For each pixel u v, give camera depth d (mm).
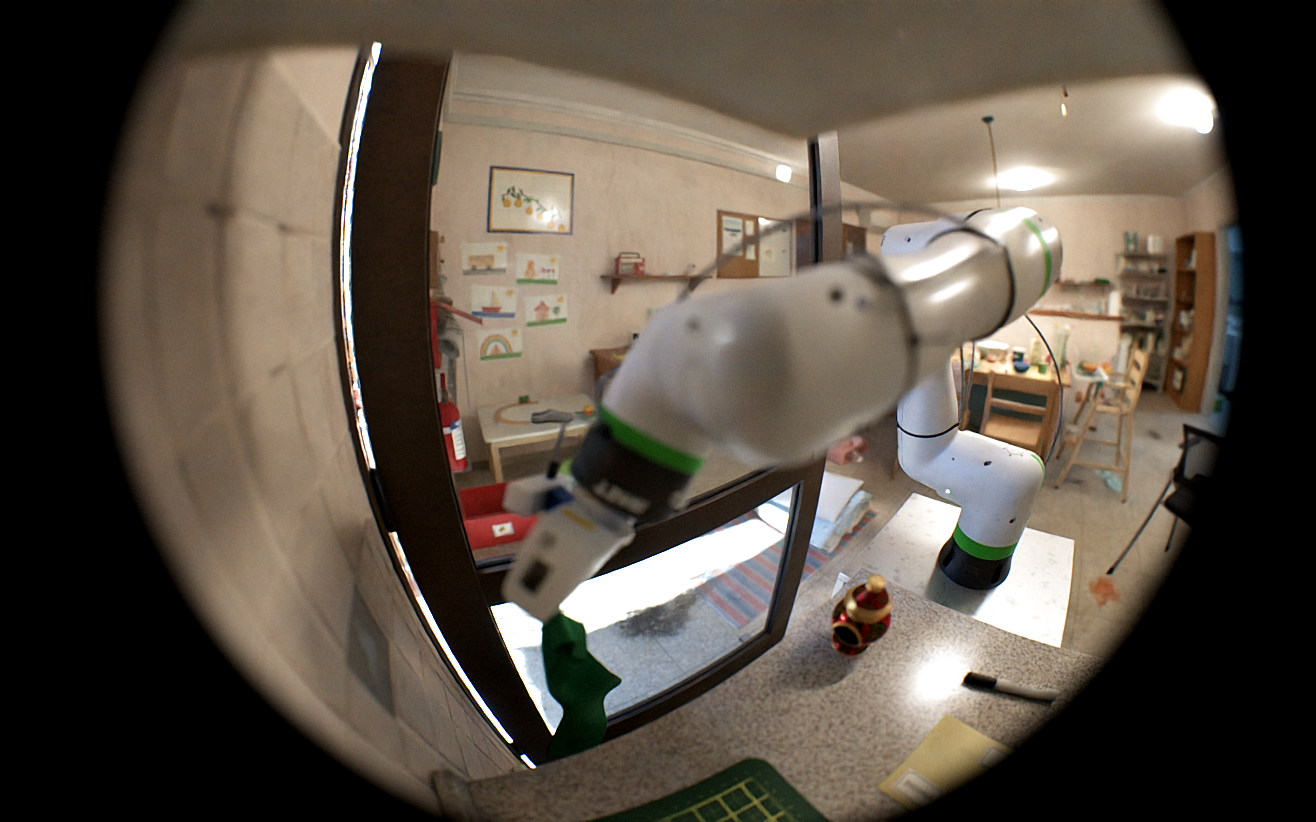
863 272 188
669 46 116
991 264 222
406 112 332
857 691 213
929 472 509
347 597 149
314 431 193
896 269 193
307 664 62
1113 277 2573
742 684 255
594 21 99
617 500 241
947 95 122
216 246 89
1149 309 2065
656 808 101
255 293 128
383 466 331
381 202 328
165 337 51
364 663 122
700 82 143
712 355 166
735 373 150
